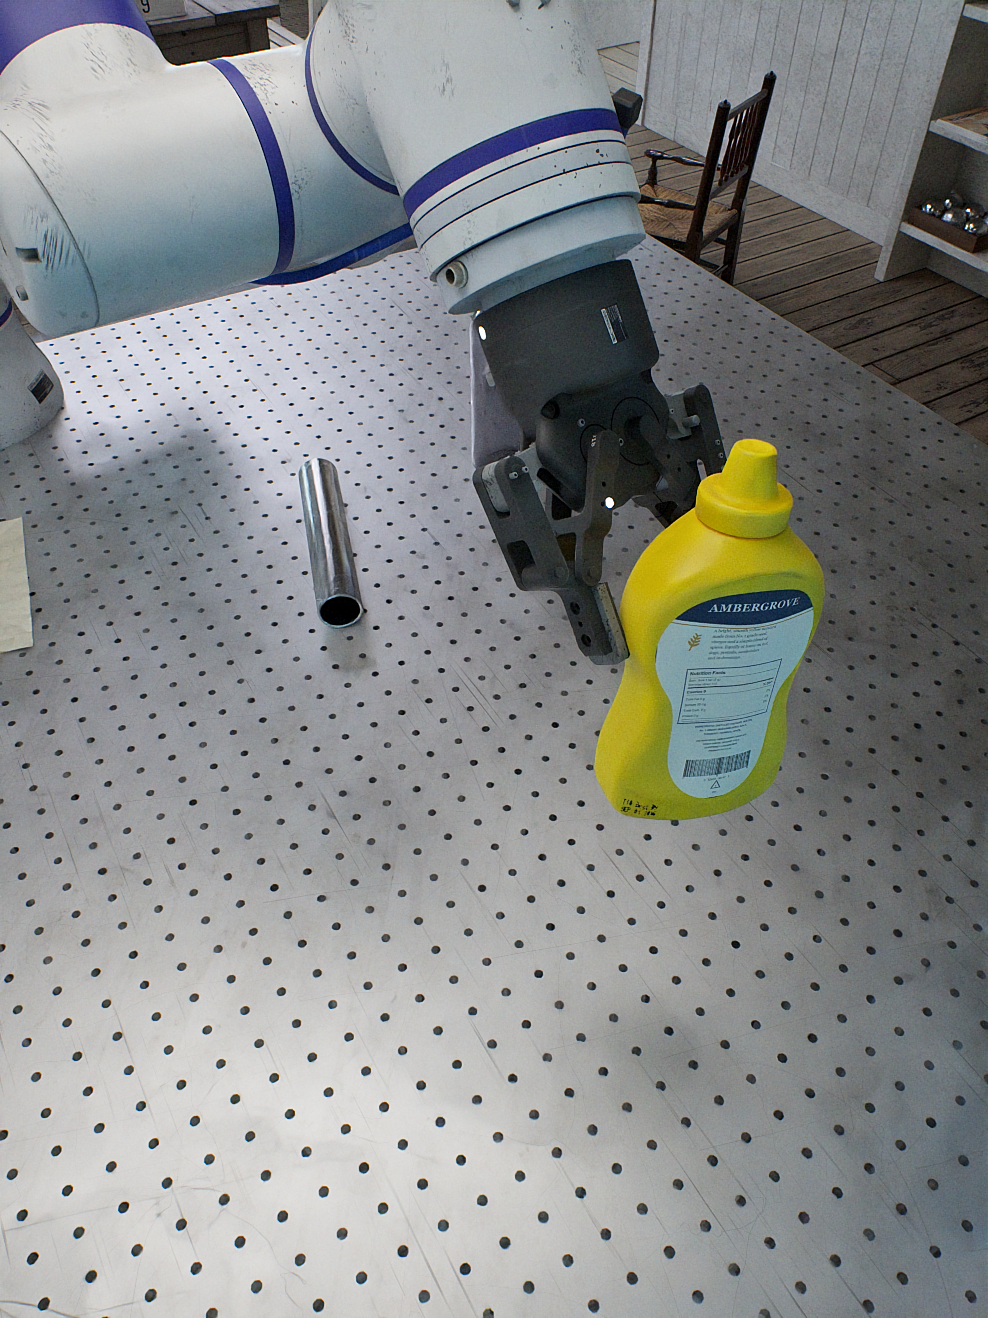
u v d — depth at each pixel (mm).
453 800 764
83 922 692
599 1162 586
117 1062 625
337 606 907
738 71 3784
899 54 3200
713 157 2706
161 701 832
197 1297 538
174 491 1030
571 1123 601
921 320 3158
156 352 1222
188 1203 570
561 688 843
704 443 492
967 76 2940
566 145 398
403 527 990
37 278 437
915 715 823
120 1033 641
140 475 1049
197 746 799
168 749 797
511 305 426
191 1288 541
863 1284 543
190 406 1139
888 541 977
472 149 398
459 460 1068
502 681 848
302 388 1169
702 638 443
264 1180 590
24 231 424
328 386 1169
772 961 673
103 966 670
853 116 3432
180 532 984
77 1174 580
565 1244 556
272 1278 544
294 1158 587
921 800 764
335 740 804
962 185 3185
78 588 928
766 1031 640
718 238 3163
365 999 654
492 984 662
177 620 899
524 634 887
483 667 859
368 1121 601
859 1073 622
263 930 688
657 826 748
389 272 1370
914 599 920
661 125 4238
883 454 1077
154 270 463
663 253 1412
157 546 969
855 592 926
